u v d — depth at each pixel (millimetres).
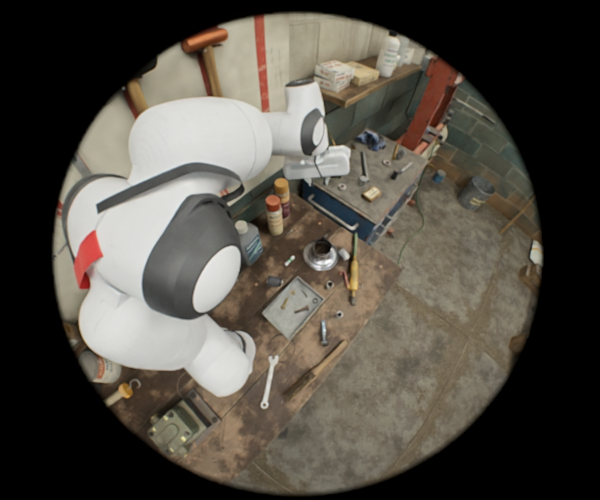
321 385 1464
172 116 164
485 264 1953
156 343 221
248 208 943
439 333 1642
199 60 397
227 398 675
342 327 797
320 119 441
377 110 1366
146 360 222
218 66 439
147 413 630
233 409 659
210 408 650
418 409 1382
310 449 1267
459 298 1785
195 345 308
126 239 155
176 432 507
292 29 528
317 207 1112
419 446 1254
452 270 1913
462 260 1967
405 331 1650
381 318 1697
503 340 1600
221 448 599
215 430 625
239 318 802
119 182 188
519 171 1819
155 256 151
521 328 1640
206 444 601
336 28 633
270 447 1267
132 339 193
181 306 163
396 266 922
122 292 194
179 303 160
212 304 191
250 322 797
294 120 413
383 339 1620
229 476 554
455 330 1653
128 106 353
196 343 310
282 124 422
